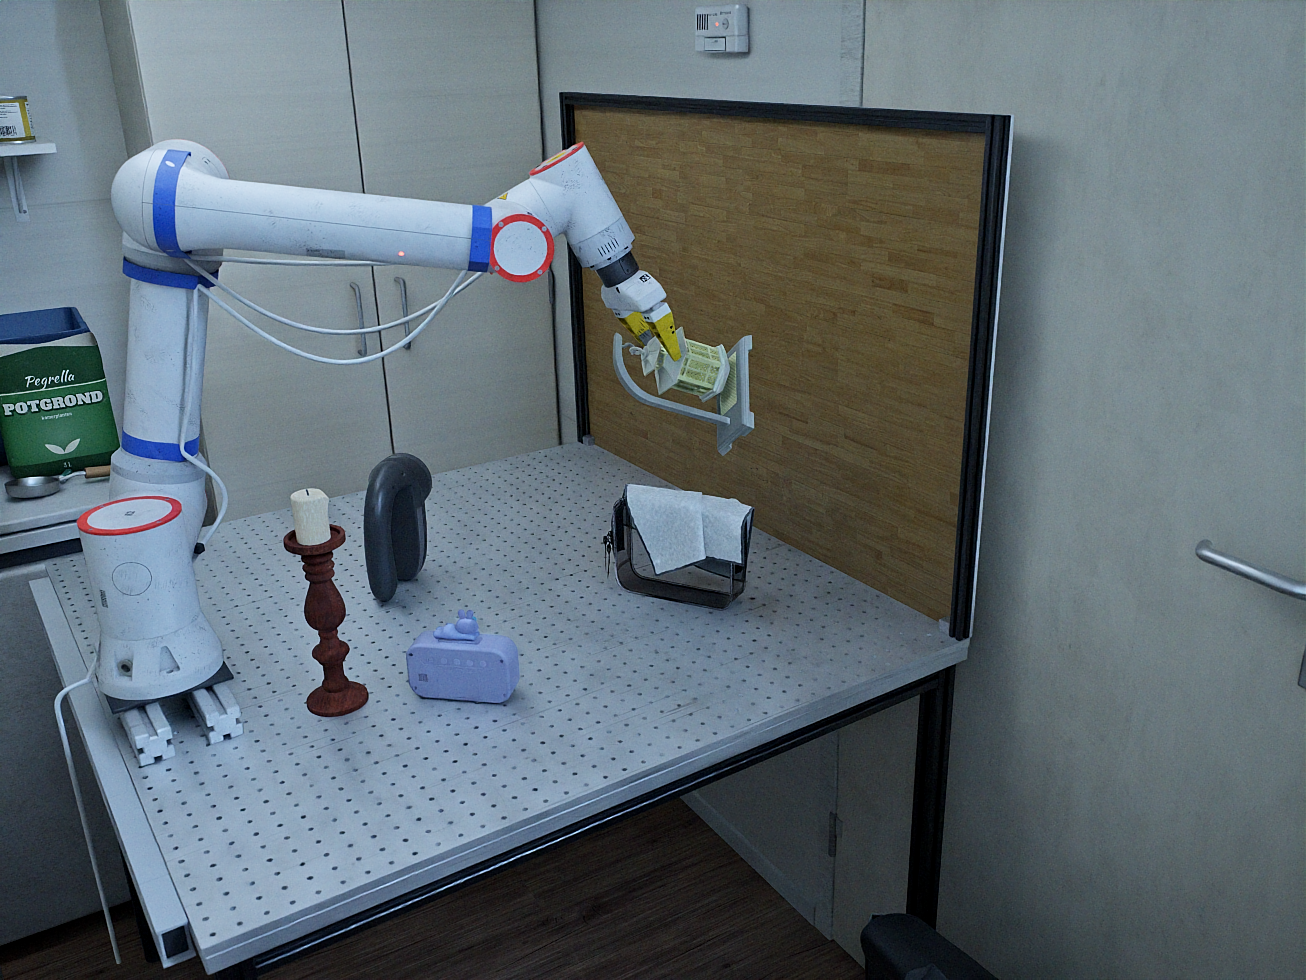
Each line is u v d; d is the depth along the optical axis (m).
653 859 2.408
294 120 2.230
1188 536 1.330
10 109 2.138
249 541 1.968
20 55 2.266
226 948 1.100
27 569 1.990
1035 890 1.672
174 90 2.110
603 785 1.306
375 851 1.210
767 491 1.917
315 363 2.391
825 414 1.750
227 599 1.766
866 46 1.611
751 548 1.890
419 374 2.515
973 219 1.431
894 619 1.653
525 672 1.541
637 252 2.090
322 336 2.382
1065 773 1.573
